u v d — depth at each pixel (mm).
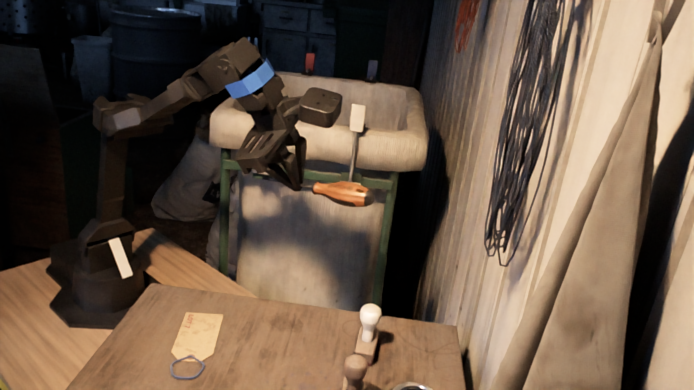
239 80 700
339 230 1312
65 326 1058
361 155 1177
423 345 837
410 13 3236
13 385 909
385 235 1257
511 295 725
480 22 1301
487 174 968
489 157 963
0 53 2029
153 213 2961
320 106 701
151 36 3805
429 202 1900
